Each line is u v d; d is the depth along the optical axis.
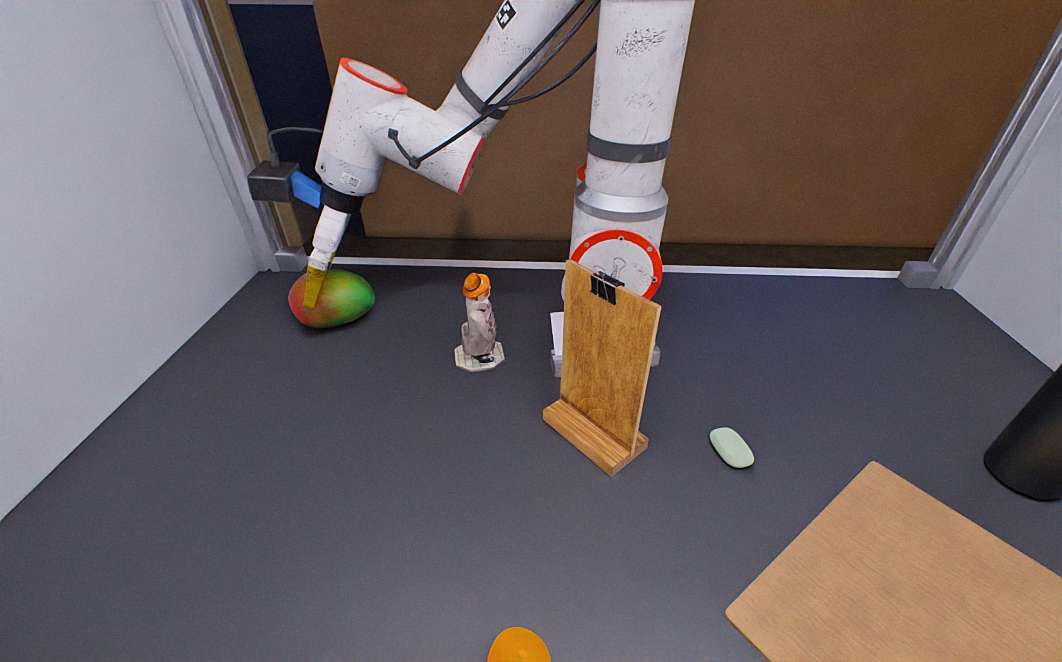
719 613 0.424
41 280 0.523
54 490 0.520
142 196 0.647
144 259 0.653
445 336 0.745
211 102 0.726
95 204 0.581
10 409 0.497
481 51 0.617
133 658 0.394
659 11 0.444
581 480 0.534
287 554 0.465
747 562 0.461
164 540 0.475
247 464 0.549
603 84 0.499
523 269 0.914
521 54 0.607
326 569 0.453
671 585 0.443
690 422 0.605
